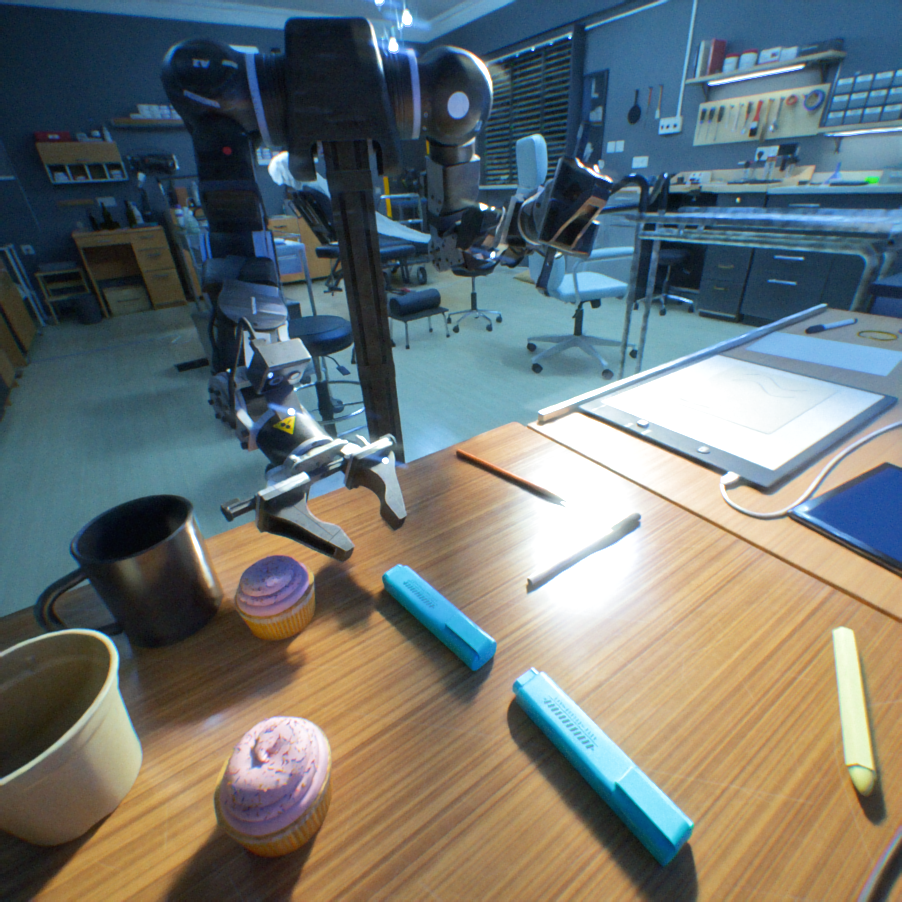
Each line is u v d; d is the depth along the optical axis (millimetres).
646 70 4000
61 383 3210
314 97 577
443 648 360
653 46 3896
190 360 3497
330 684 339
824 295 2998
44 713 292
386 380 812
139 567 332
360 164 653
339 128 597
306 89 572
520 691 310
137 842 262
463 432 2277
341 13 5230
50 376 3352
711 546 439
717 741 291
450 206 735
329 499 538
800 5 3085
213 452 2239
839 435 585
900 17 2749
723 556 427
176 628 369
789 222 1239
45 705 291
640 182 1644
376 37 5664
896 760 277
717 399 689
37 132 4326
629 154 4356
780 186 3126
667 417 650
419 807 269
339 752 298
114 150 4642
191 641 378
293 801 239
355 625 383
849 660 320
